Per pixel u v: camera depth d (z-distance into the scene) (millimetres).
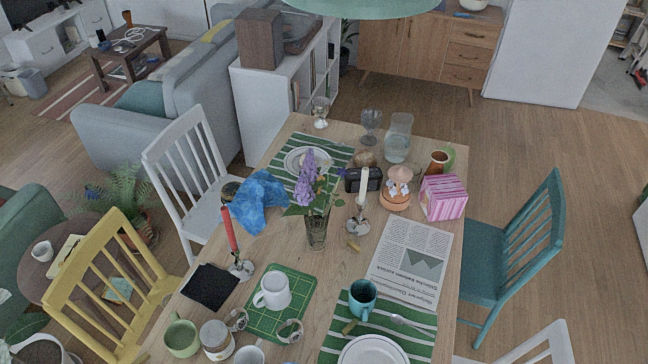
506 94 3270
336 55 3034
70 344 1759
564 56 2927
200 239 1692
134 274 1817
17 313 1665
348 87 3432
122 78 3260
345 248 1292
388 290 1176
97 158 2329
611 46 4275
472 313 1913
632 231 2280
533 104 3285
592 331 1822
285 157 1585
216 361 1004
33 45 3344
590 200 2472
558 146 2875
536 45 2915
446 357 1034
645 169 2703
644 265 2096
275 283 1090
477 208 2418
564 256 2154
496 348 1781
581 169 2691
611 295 1964
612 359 1713
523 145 2875
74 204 2410
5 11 3118
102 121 2074
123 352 1312
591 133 3006
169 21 4010
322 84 2886
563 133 2995
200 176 2157
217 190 1885
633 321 1848
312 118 1821
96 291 1973
